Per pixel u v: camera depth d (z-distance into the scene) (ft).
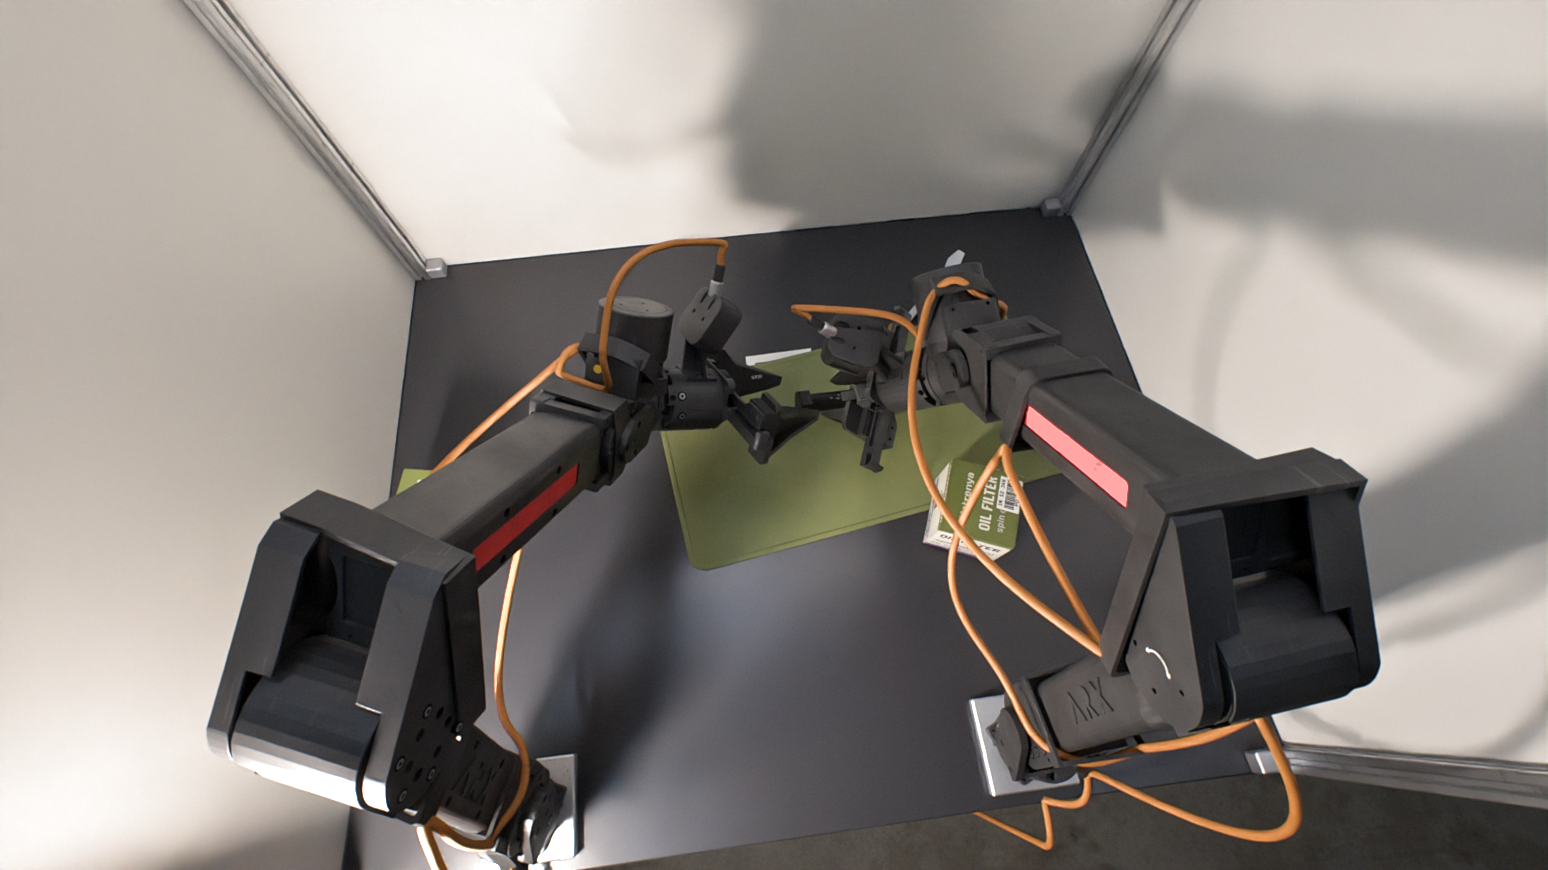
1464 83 1.424
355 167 2.337
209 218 1.731
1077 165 2.786
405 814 1.177
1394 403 1.632
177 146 1.659
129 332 1.469
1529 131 1.327
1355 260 1.689
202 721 1.546
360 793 0.942
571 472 1.467
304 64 1.990
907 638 2.241
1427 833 4.179
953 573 1.703
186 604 1.534
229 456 1.705
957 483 2.195
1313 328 1.827
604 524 2.403
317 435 2.066
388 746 0.927
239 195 1.848
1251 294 2.026
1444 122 1.466
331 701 0.955
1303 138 1.797
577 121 2.294
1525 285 1.356
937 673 2.195
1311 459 0.993
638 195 2.650
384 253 2.605
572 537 2.383
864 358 1.946
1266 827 4.177
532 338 2.727
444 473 1.225
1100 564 2.346
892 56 2.217
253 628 0.955
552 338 2.728
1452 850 4.145
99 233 1.430
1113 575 2.330
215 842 1.553
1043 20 2.164
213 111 1.792
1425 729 1.662
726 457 2.504
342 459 2.181
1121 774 2.072
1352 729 1.860
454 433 2.550
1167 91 2.294
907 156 2.641
